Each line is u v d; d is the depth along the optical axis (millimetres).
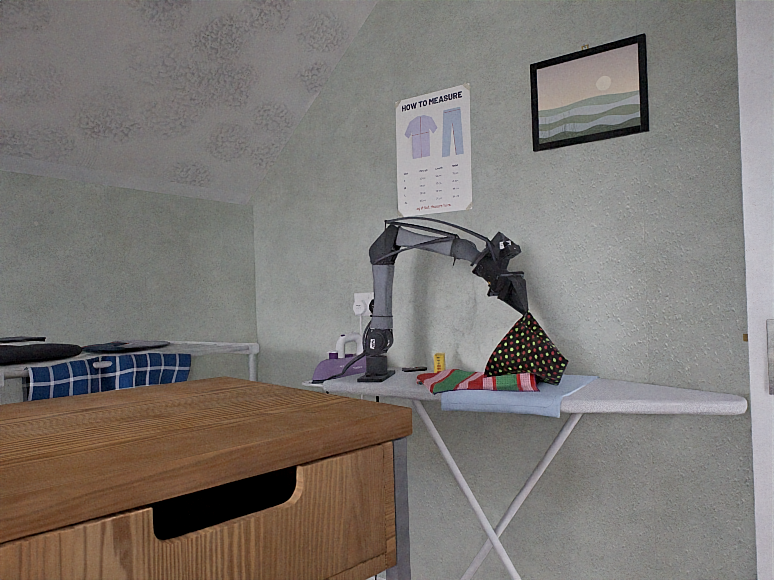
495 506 1883
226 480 557
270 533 584
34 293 1802
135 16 1661
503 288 1548
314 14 2013
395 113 2095
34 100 1673
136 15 1661
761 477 1345
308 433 623
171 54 1815
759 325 1344
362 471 669
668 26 1568
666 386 1435
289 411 731
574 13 1715
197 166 2225
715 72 1504
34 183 1812
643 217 1611
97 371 1346
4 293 1733
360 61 2186
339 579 644
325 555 630
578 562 1728
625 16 1632
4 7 1454
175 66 1854
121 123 1896
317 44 2120
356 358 1730
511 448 1848
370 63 2158
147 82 1840
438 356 1792
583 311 1710
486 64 1883
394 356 2110
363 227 2187
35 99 1673
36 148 1789
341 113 2243
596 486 1694
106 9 1600
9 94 1620
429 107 2009
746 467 1475
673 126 1564
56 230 1861
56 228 1862
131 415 738
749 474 1471
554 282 1760
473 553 1932
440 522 2005
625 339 1642
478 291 1910
